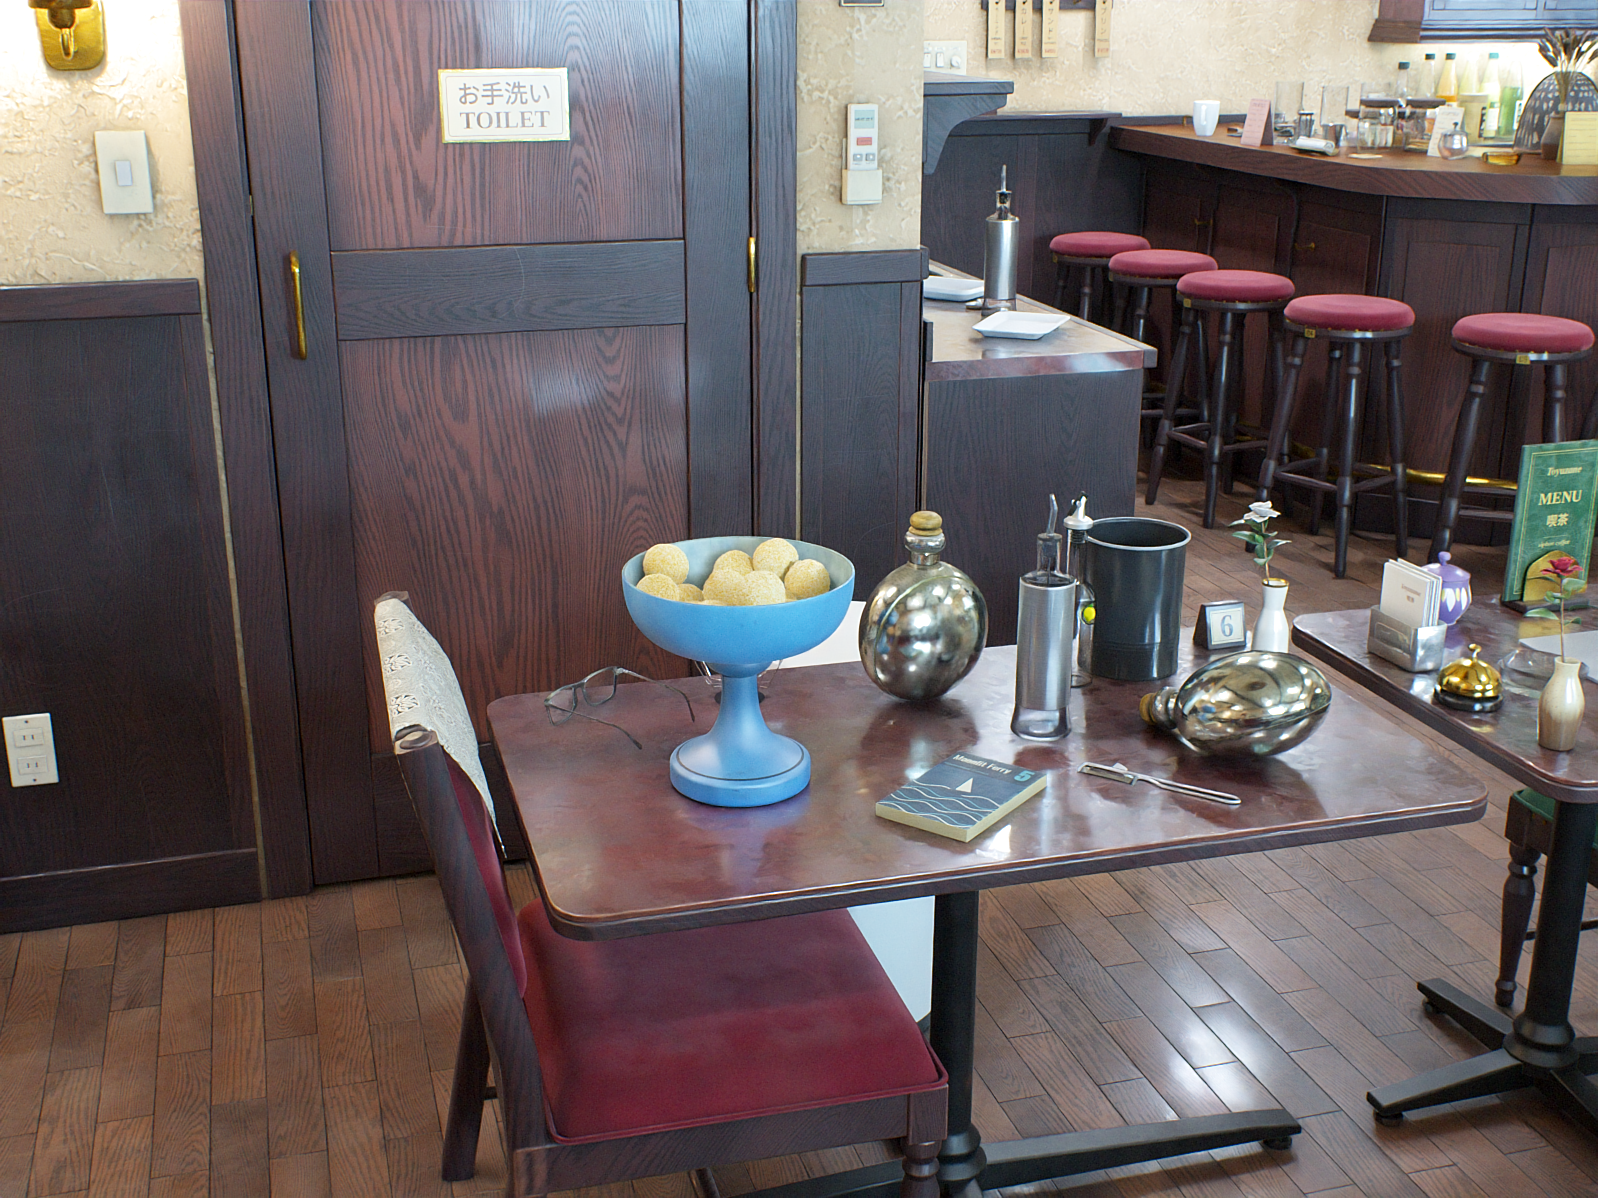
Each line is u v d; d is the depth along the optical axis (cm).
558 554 310.6
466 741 208.2
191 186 275.6
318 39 275.1
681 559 200.3
